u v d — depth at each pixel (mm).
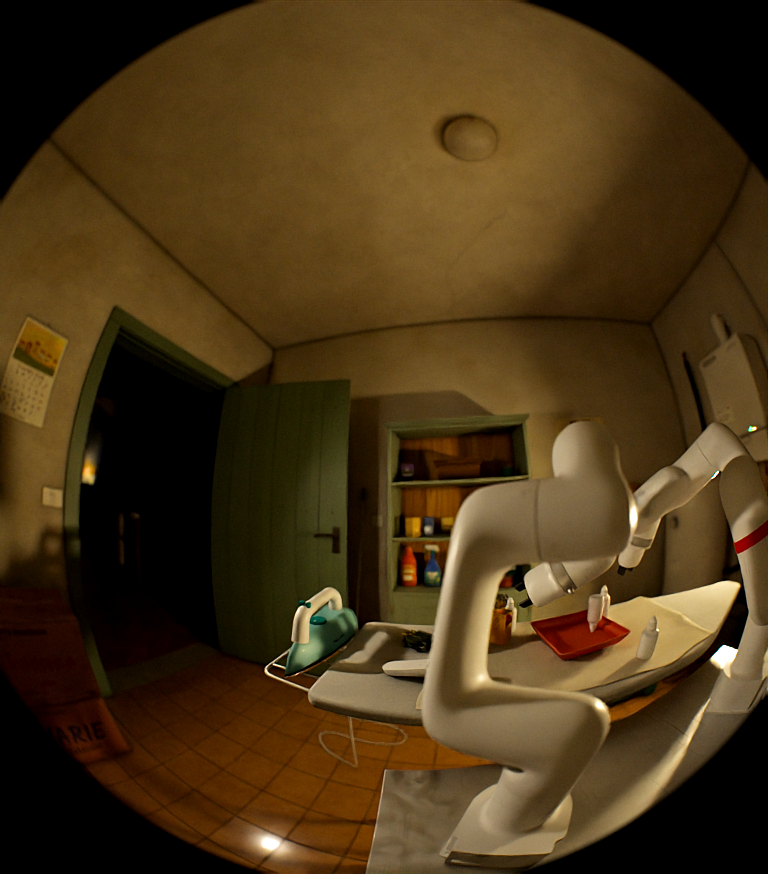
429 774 190
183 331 1415
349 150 790
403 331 2223
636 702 520
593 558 169
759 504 111
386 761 603
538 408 1823
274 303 1861
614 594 1345
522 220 1129
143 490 4104
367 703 301
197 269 1365
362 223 1240
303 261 1489
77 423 717
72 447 685
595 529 161
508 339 2002
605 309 1720
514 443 1742
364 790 416
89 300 695
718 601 236
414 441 1961
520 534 200
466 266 1550
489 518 220
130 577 2120
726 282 634
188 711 637
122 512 2224
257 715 807
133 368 2930
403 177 952
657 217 737
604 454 195
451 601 202
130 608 1439
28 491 411
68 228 381
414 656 462
